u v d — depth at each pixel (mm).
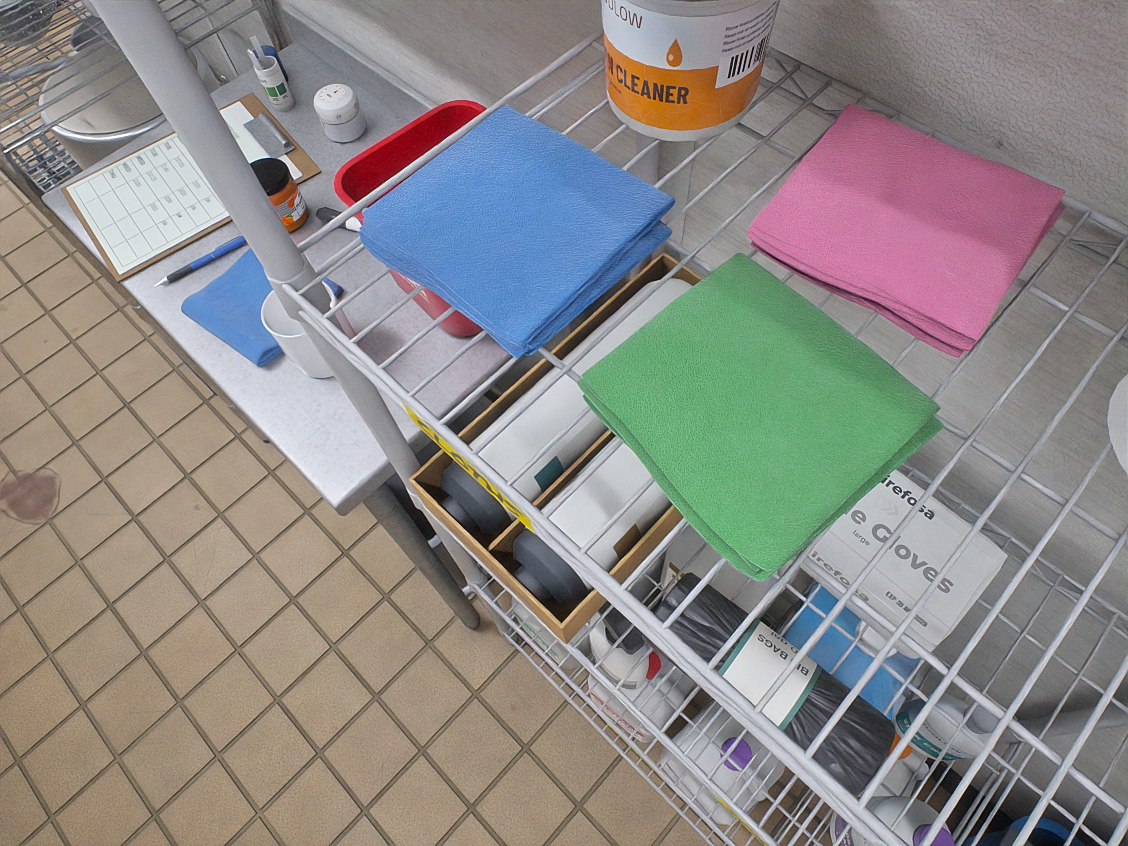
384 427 655
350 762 1488
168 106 349
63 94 1039
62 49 2667
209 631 1629
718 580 903
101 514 1778
